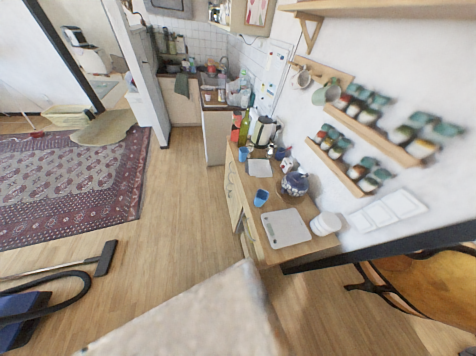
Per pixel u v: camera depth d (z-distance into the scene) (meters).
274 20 1.014
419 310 0.823
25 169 1.716
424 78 0.379
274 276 1.252
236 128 1.038
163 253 1.281
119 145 2.184
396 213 0.458
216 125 1.593
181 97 2.295
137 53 1.418
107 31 3.981
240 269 0.478
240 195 0.935
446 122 0.334
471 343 1.094
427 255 0.691
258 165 0.945
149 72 1.735
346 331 1.066
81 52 3.745
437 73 0.358
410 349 1.037
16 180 1.606
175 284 1.144
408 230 0.441
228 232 1.470
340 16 0.552
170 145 2.322
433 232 0.385
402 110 0.426
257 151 1.076
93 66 4.007
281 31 0.950
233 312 0.404
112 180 1.741
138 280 1.137
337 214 0.680
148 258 1.243
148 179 1.816
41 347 0.874
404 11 0.324
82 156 1.953
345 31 0.559
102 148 2.100
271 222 0.679
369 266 1.024
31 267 1.121
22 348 0.865
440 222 0.378
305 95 0.800
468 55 0.315
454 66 0.334
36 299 0.914
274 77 1.061
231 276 0.461
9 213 1.365
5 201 1.437
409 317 1.160
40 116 2.480
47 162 1.821
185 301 0.409
